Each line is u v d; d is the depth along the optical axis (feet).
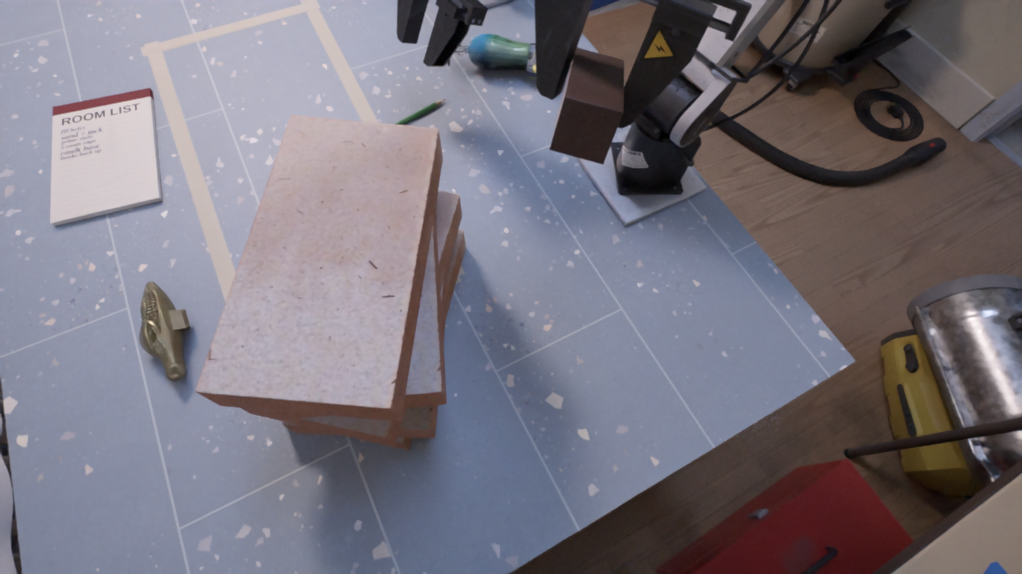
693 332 1.956
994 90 5.409
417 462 1.697
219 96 2.361
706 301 2.018
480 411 1.782
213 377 1.123
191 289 1.929
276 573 1.537
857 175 5.253
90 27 2.516
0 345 1.798
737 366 1.904
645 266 2.075
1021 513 1.686
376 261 1.271
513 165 2.270
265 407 1.199
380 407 1.113
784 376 1.896
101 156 2.144
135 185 2.089
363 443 1.715
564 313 1.964
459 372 1.840
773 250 4.968
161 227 2.040
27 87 2.326
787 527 3.307
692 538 3.800
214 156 2.208
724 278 2.069
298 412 1.223
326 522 1.604
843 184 5.300
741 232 2.173
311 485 1.649
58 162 2.120
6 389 1.733
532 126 2.377
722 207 2.226
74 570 1.514
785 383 1.884
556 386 1.835
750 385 1.874
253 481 1.646
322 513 1.615
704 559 3.285
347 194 1.355
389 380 1.141
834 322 4.656
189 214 2.073
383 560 1.566
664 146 1.965
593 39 6.184
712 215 2.205
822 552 3.253
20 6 2.556
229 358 1.145
